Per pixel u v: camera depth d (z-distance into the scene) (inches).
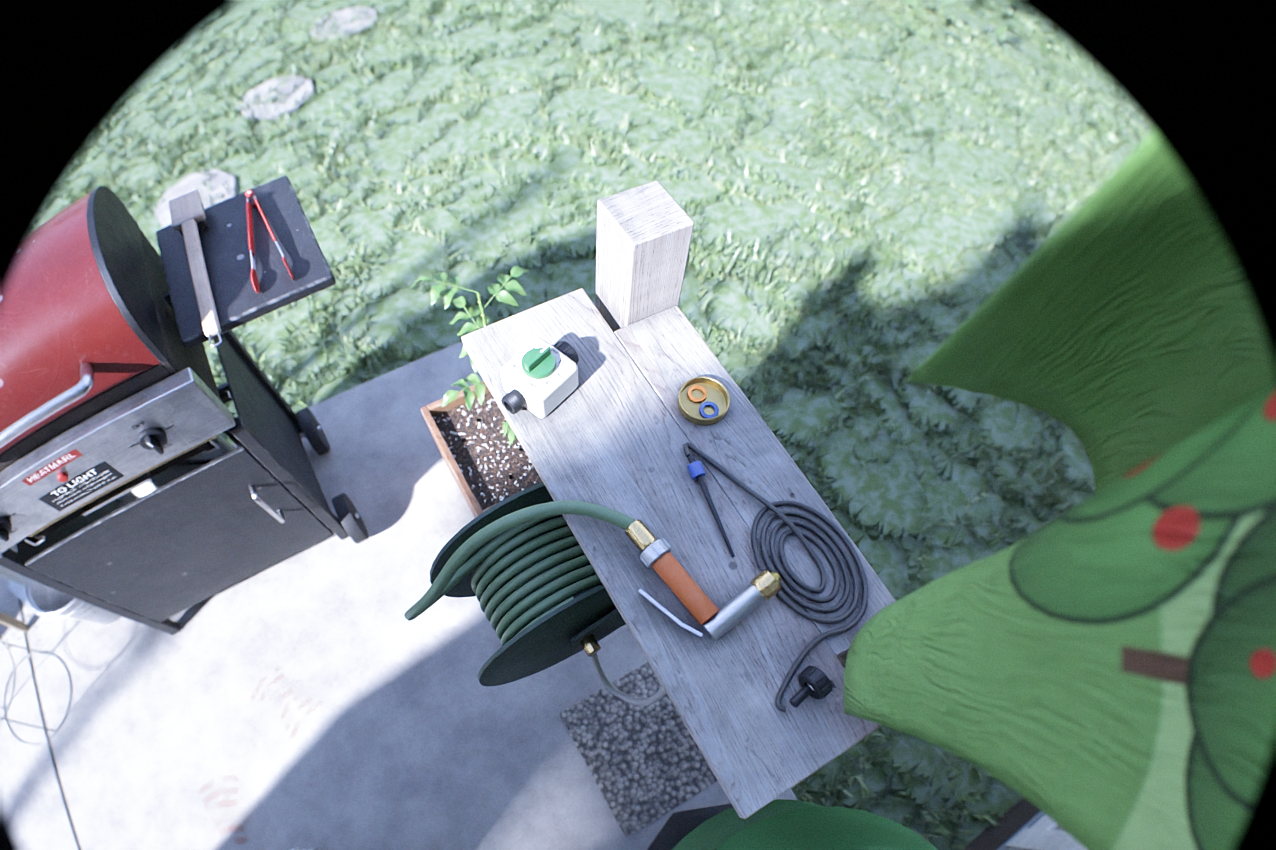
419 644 65.07
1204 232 9.71
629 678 64.95
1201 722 8.60
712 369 31.31
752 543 27.78
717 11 124.61
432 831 58.57
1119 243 10.40
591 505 26.89
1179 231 9.95
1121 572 9.61
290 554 63.12
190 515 49.18
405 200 95.00
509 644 35.77
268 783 58.94
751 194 100.71
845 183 103.73
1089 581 10.29
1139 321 12.65
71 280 30.37
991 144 113.72
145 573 51.92
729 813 40.90
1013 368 14.79
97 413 35.84
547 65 113.68
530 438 29.23
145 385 36.61
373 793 59.43
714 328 91.02
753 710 25.28
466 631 65.88
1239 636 7.77
